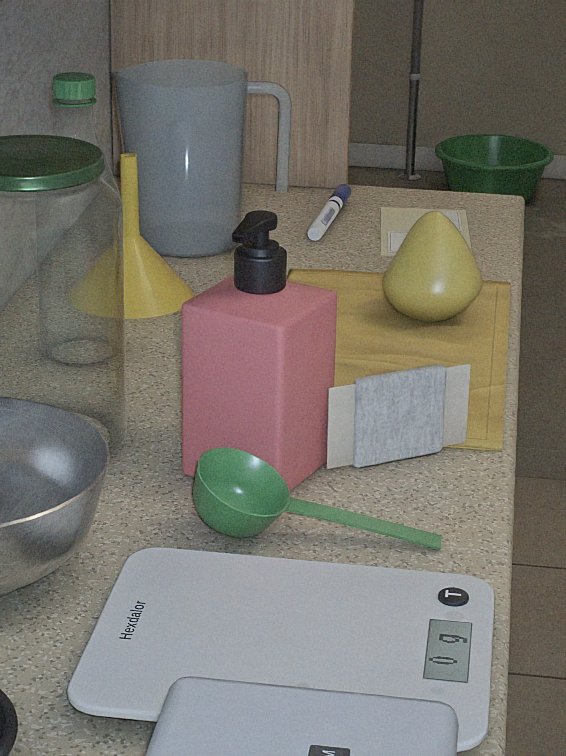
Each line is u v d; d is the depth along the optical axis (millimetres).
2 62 1362
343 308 1422
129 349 1336
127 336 1361
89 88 1235
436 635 926
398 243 1581
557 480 3119
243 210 1669
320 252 1559
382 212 1669
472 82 4826
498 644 953
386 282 1382
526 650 2588
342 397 1127
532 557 2853
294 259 1539
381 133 4923
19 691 900
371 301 1438
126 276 1407
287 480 1105
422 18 4682
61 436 1049
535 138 4865
